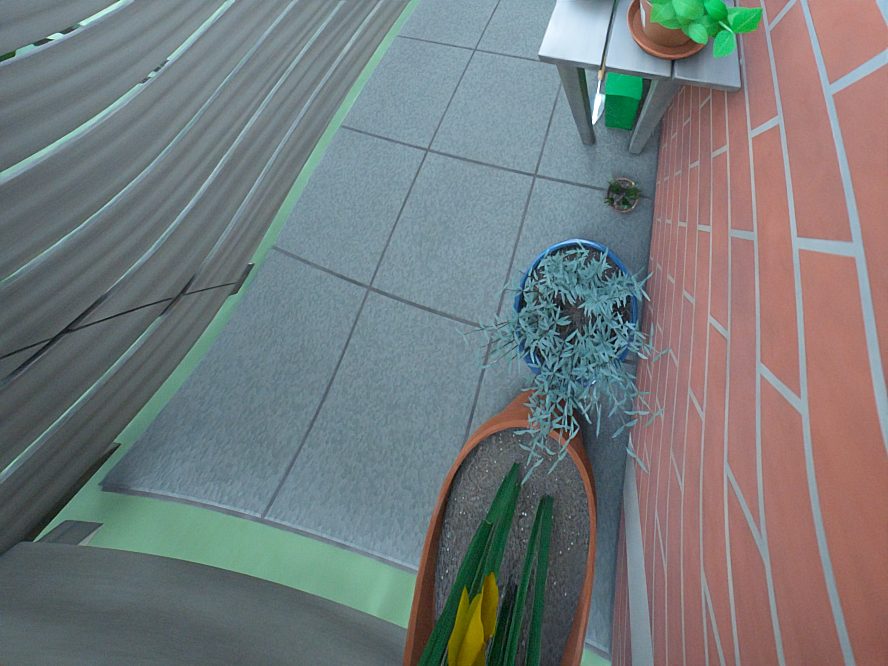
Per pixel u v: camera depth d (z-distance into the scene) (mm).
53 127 435
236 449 564
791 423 167
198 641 436
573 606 378
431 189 936
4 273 431
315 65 928
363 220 868
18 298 443
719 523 213
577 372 470
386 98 1114
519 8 1391
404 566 494
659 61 388
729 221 353
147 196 534
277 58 798
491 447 465
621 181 909
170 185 566
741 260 300
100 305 503
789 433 166
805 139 235
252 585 468
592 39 406
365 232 848
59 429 505
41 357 471
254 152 748
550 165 998
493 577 276
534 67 1214
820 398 151
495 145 1030
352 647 433
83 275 482
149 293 552
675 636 258
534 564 392
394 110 1088
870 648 111
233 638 436
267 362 642
